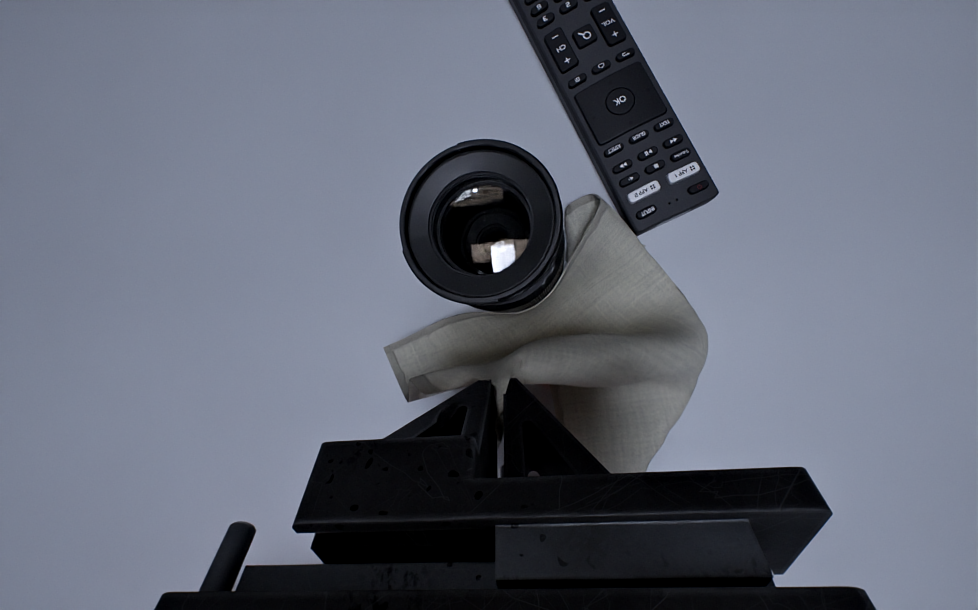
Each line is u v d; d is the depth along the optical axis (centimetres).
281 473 28.1
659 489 7.0
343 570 7.4
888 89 22.4
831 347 22.2
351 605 6.2
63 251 33.0
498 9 27.1
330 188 28.7
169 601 6.6
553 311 24.0
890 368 21.6
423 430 10.0
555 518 6.9
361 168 28.3
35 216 33.8
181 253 30.8
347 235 28.2
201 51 31.6
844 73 22.9
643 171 22.7
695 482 7.0
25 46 35.2
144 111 32.3
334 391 27.7
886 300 21.8
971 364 20.9
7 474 32.7
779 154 23.3
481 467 8.9
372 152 28.2
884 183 22.2
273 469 28.2
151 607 29.4
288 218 29.2
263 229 29.5
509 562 6.6
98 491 30.9
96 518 30.8
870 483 21.5
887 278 21.9
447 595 6.2
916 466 21.1
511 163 15.4
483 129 26.8
